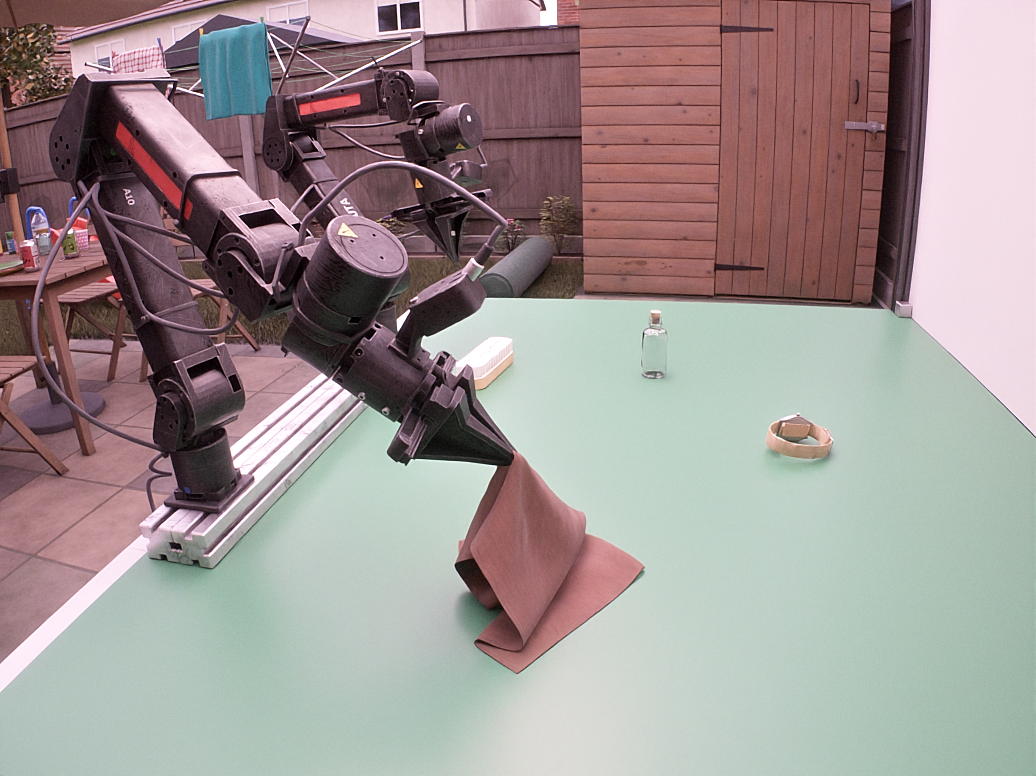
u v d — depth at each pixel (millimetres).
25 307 3110
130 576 622
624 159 4097
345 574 628
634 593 590
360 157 5805
